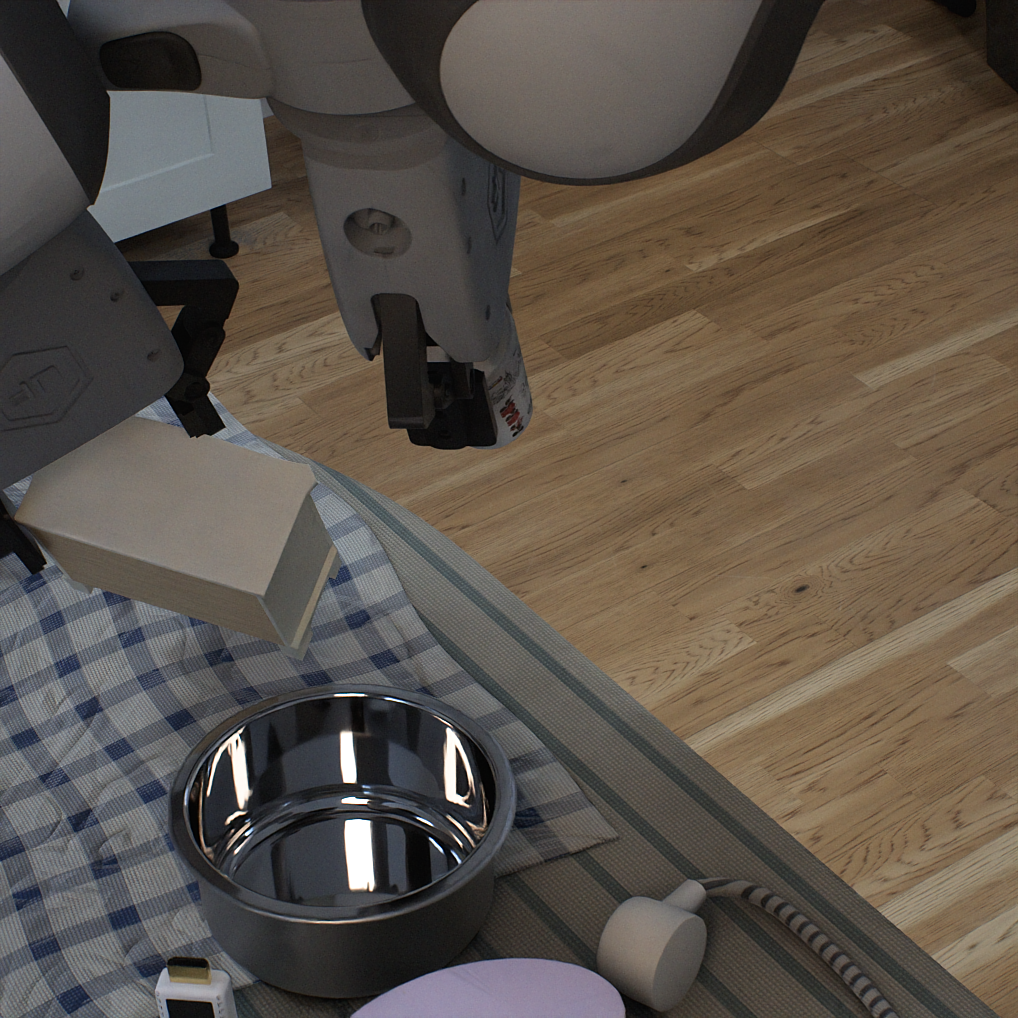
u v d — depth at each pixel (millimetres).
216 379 2737
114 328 774
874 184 3060
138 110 2738
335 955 767
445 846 850
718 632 2300
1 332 748
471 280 698
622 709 914
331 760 858
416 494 2522
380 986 780
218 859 837
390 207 669
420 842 853
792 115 3240
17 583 1000
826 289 2841
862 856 2032
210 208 2860
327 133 664
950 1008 780
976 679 2222
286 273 2938
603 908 826
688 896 802
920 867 2018
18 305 744
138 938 823
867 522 2440
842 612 2317
